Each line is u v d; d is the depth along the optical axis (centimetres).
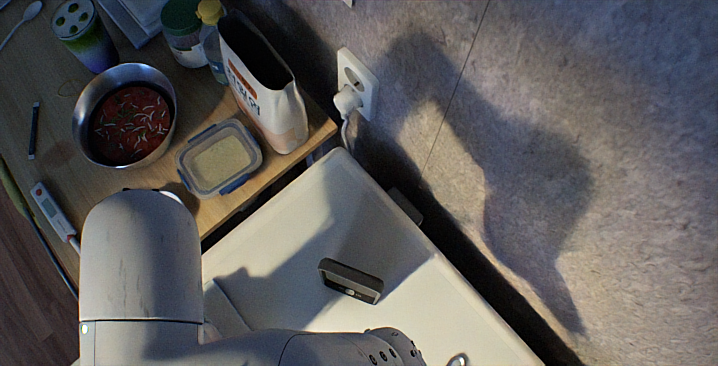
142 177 89.4
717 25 26.4
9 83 94.4
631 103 37.2
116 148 86.7
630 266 51.4
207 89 94.6
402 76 66.1
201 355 28.4
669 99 33.7
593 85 39.5
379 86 74.0
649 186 41.4
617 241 50.7
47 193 86.4
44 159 89.8
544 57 42.2
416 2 52.1
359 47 70.5
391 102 74.4
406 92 68.3
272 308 76.8
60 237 84.2
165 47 97.1
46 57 96.2
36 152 90.2
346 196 82.1
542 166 53.6
